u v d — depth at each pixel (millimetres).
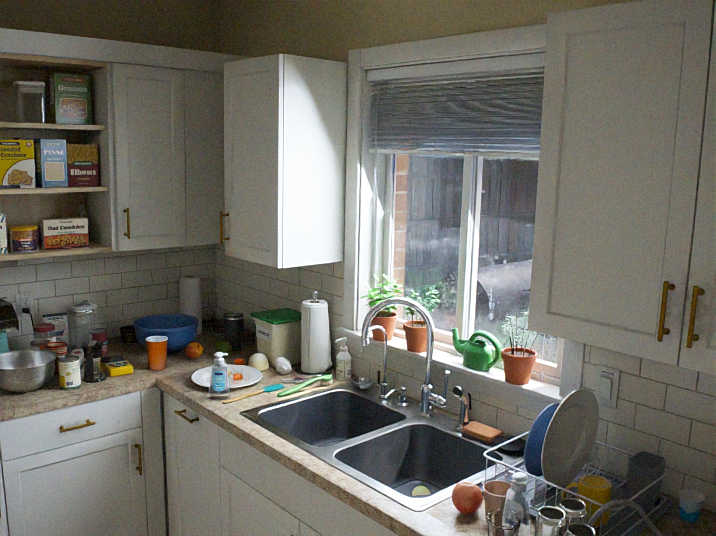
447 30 2146
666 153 1357
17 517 2287
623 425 1822
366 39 2427
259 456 2074
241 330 2895
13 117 2652
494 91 2060
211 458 2333
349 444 2026
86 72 2753
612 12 1400
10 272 2735
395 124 2391
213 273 3399
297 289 2887
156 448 2626
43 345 2583
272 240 2433
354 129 2502
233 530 2271
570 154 1521
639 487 1632
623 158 1427
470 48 2066
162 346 2646
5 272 2722
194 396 2390
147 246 2799
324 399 2459
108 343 3002
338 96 2493
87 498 2465
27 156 2517
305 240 2490
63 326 2843
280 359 2634
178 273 3265
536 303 1622
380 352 2524
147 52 2631
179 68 2773
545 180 1568
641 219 1412
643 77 1375
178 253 3249
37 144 2554
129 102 2660
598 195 1480
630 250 1437
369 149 2503
